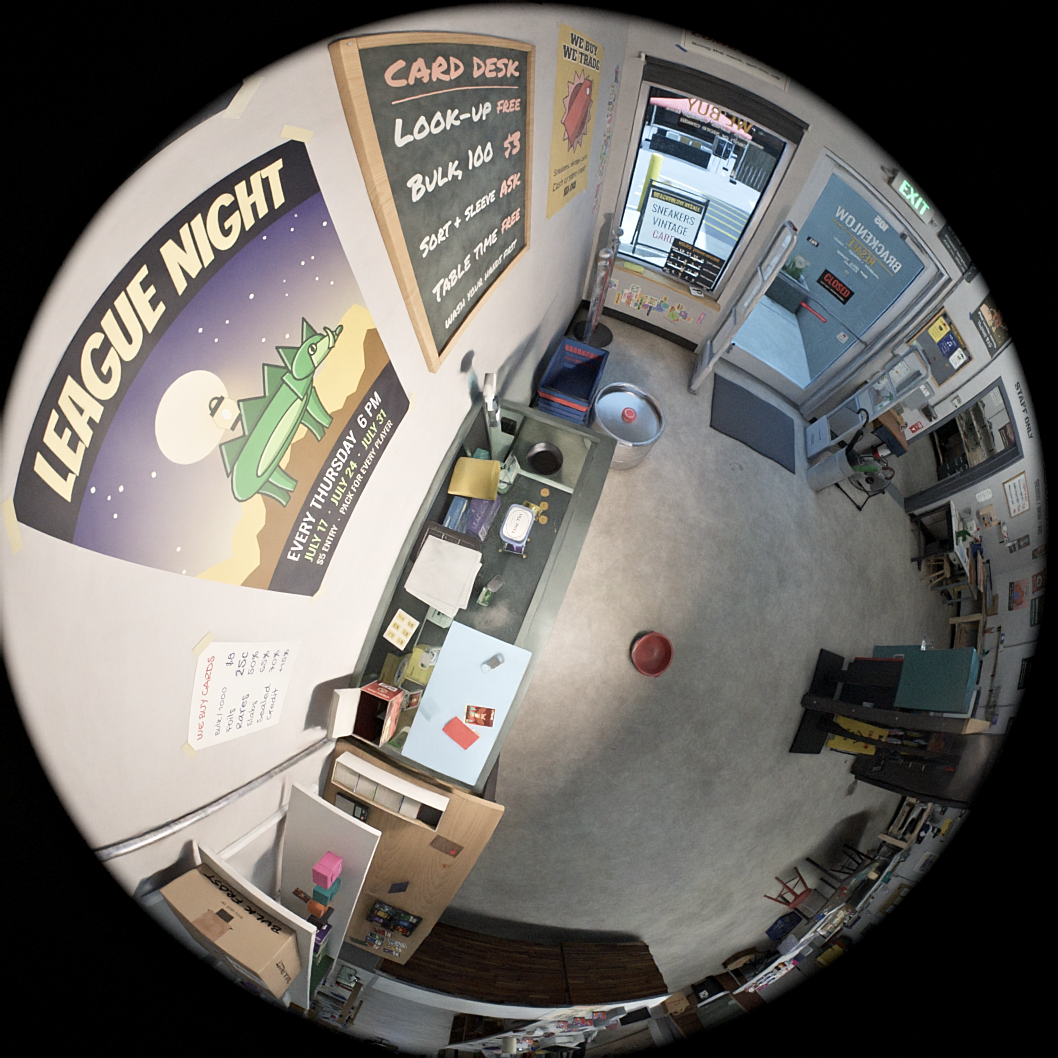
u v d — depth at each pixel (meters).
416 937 0.610
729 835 1.430
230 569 0.340
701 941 1.015
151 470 0.180
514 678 0.864
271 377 0.304
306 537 0.502
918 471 2.148
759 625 1.798
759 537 1.927
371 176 0.219
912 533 1.947
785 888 1.063
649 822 1.514
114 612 0.148
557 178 0.691
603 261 1.301
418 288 0.481
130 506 0.162
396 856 0.748
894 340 0.889
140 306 0.088
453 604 0.904
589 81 0.296
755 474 2.028
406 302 0.479
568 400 1.695
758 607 1.824
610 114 0.602
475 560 0.928
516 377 1.443
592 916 1.284
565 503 1.547
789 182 0.545
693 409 2.130
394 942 0.582
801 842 1.288
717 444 2.071
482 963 0.816
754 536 1.928
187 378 0.187
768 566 1.883
